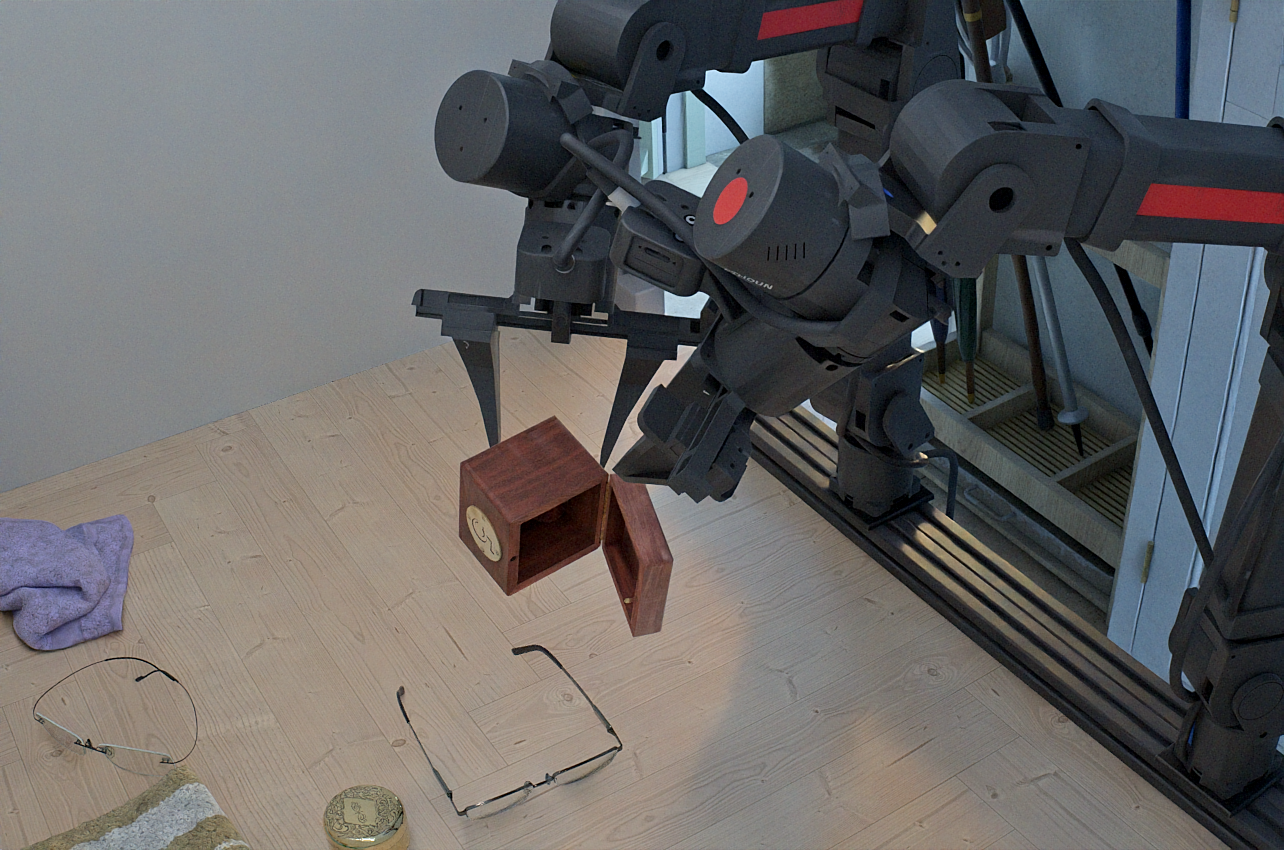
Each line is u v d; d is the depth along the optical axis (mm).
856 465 1211
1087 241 713
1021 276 2349
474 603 1189
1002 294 2697
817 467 1296
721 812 997
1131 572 1882
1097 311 2497
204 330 1367
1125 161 696
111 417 1343
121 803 993
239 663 1124
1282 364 823
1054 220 699
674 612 1178
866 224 684
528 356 1503
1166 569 1826
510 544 852
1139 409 2468
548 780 999
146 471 1338
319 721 1072
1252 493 795
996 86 725
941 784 1013
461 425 1402
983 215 681
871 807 997
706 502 1299
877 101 1042
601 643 1148
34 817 976
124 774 1017
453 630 1161
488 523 861
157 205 1296
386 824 952
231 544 1250
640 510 855
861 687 1100
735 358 752
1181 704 1027
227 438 1384
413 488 1319
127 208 1281
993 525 2440
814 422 1346
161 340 1345
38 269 1252
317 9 1315
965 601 1136
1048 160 684
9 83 1180
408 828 971
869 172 694
